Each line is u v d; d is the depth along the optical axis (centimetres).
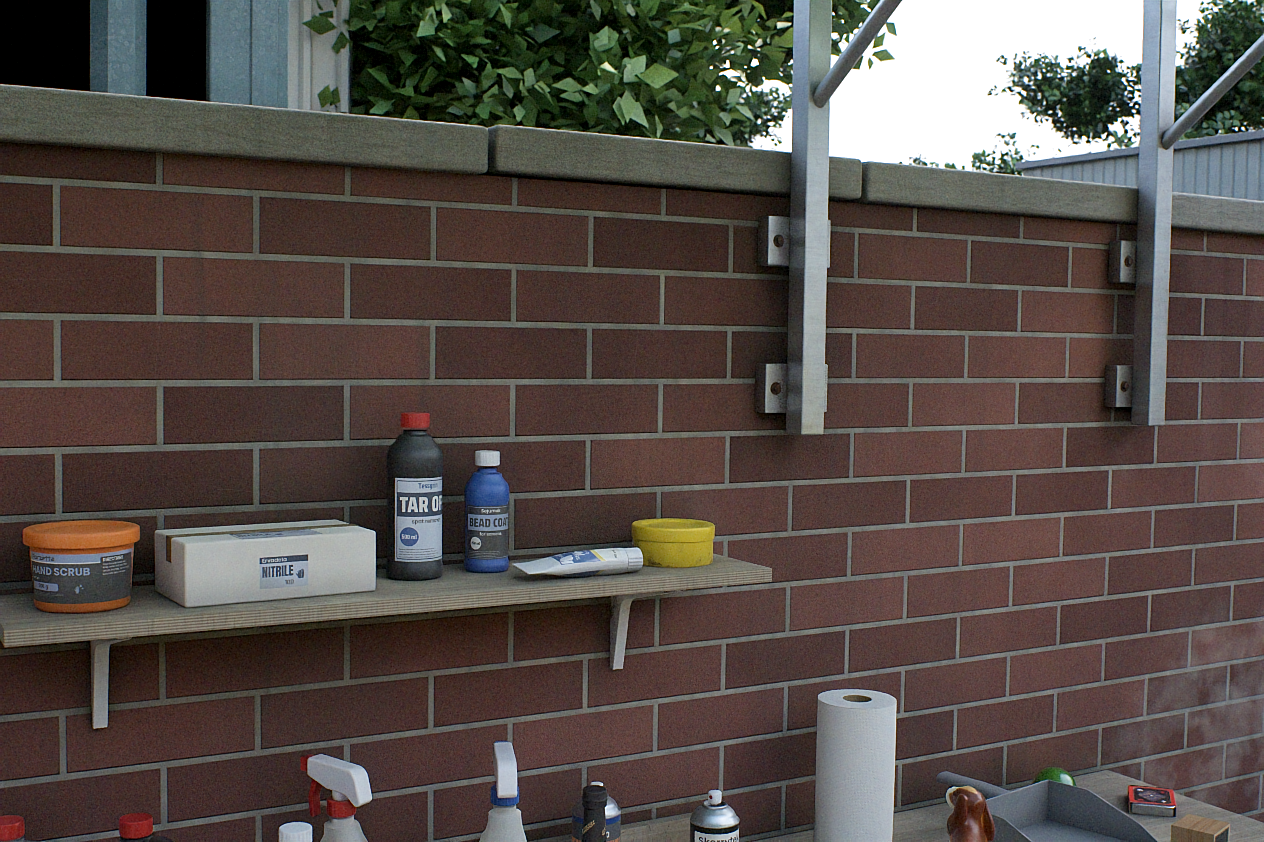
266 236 169.5
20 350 156.6
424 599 160.8
